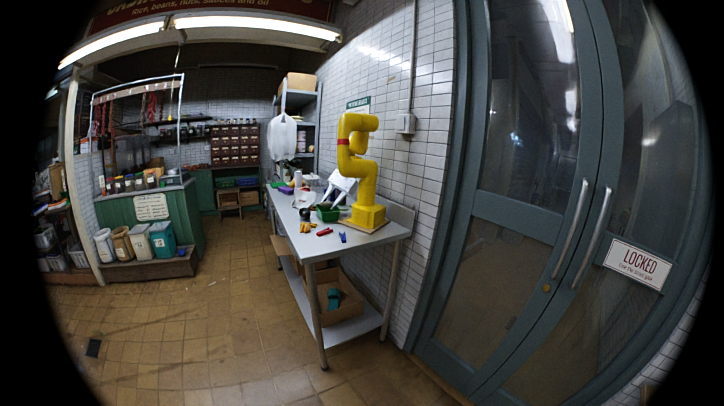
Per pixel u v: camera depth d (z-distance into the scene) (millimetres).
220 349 781
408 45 755
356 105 1169
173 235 1274
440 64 645
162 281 1082
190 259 1310
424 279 870
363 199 840
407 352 1024
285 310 1264
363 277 1330
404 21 738
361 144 898
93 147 571
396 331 1068
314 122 1862
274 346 943
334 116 1460
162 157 2029
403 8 721
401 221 902
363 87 1095
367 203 844
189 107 2190
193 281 1254
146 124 1629
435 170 752
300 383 741
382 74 937
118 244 758
